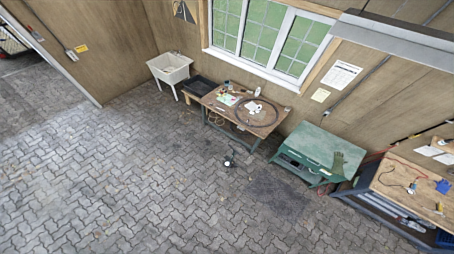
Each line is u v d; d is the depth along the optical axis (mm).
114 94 3675
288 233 2378
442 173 1973
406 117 1769
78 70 2880
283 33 1940
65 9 2291
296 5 1618
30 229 2328
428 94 1526
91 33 2671
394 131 1949
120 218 2435
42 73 4133
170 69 3516
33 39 2199
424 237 2227
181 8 2487
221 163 2941
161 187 2686
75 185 2673
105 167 2846
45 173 2764
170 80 3146
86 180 2718
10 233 2296
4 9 1887
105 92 3495
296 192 2684
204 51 2818
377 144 2202
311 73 2020
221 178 2792
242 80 2835
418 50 700
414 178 1981
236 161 2967
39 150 2990
